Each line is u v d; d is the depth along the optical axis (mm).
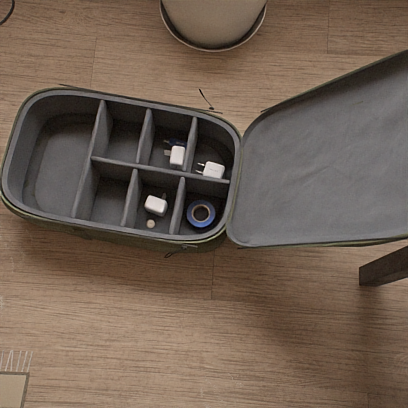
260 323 1109
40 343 1094
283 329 1107
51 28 1294
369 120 819
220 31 1175
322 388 1077
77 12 1307
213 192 1110
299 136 942
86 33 1292
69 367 1082
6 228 1159
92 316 1109
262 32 1299
